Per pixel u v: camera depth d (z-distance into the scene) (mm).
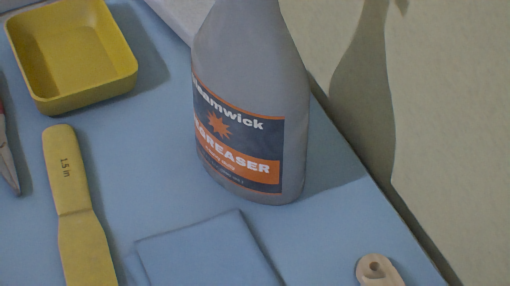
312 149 813
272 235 750
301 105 695
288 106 689
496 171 643
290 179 748
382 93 775
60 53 892
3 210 764
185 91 861
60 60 885
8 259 731
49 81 865
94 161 802
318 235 750
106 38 900
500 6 577
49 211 764
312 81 909
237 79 687
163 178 790
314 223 758
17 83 868
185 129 828
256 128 706
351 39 798
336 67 845
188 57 892
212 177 786
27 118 837
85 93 824
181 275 713
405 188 789
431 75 688
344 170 797
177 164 800
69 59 886
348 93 839
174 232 741
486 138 643
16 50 875
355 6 770
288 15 913
